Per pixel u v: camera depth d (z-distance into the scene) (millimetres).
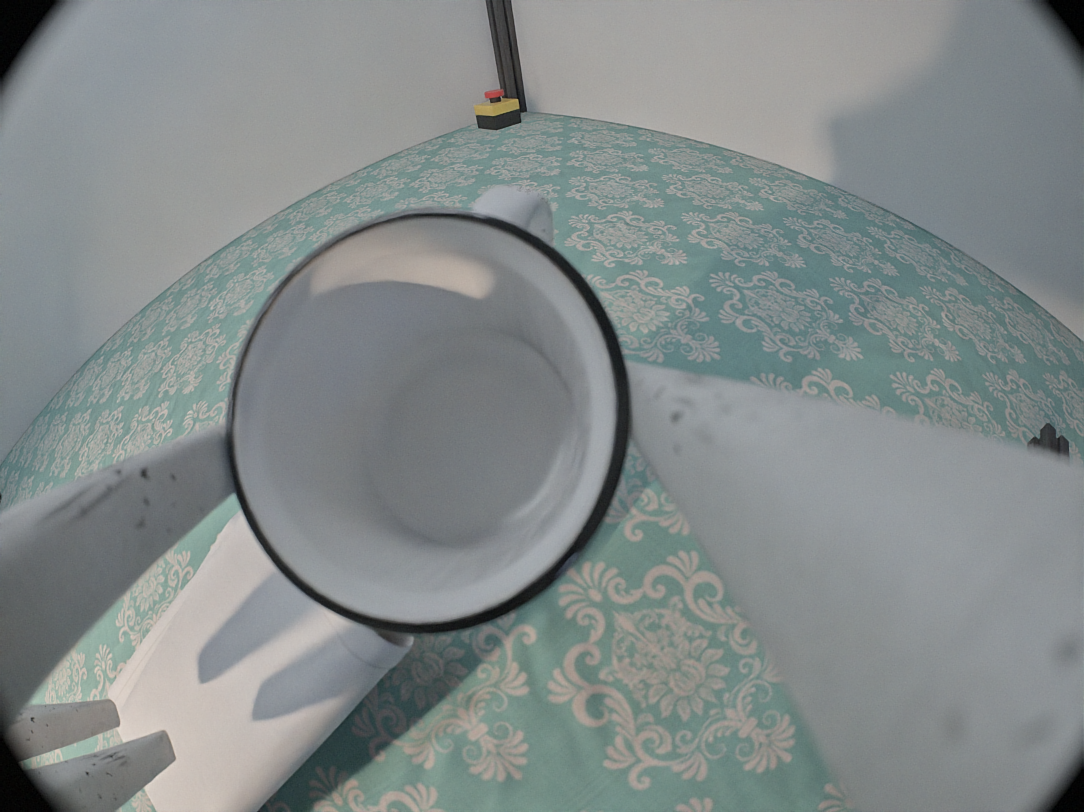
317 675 112
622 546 201
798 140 457
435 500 145
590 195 455
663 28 470
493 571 85
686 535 200
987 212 294
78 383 403
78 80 203
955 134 273
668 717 147
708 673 156
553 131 665
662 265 348
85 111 246
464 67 683
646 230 390
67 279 359
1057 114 137
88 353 444
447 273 104
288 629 123
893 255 345
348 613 71
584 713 153
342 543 93
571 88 686
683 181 468
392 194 547
